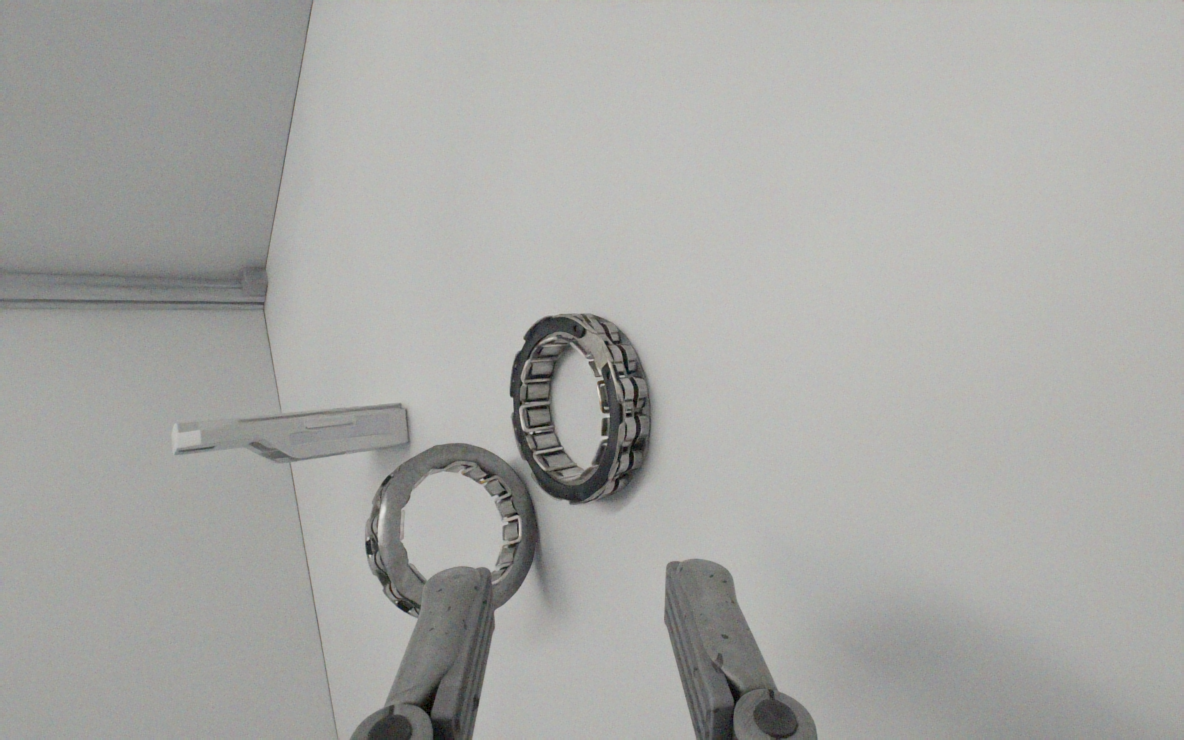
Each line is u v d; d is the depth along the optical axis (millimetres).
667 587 120
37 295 657
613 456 201
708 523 186
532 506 270
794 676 164
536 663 276
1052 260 113
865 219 141
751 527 173
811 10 149
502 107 273
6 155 545
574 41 228
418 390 375
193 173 631
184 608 596
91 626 553
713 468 183
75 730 512
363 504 486
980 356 123
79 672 532
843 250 146
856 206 143
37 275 665
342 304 503
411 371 383
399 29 368
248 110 593
